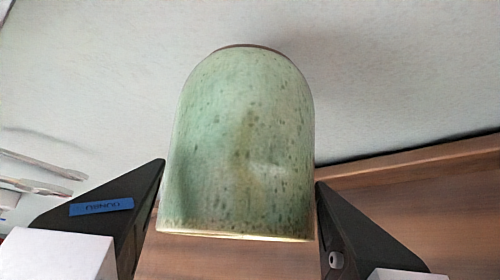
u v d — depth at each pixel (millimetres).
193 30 202
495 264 265
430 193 321
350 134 312
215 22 194
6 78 274
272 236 125
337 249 113
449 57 204
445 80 225
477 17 174
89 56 236
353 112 275
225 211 124
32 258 69
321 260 127
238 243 473
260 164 132
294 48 209
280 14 184
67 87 279
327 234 127
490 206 284
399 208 336
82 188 611
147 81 259
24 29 215
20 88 287
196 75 157
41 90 287
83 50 230
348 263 103
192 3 183
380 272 87
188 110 149
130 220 96
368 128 298
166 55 227
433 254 298
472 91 234
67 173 398
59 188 515
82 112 320
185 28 201
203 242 527
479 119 268
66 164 481
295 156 143
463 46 195
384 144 326
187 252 545
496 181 288
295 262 395
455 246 289
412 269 101
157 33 207
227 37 205
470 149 268
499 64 206
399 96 248
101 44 222
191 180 133
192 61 231
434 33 187
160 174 131
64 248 72
